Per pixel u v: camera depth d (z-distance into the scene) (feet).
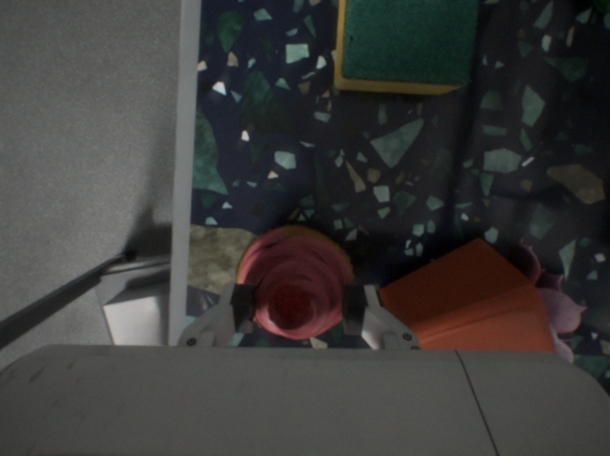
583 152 0.699
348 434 0.326
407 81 0.580
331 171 0.698
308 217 0.715
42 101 3.447
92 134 3.517
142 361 0.392
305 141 0.686
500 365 0.390
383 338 0.456
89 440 0.320
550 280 0.573
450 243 0.731
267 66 0.658
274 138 0.684
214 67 0.657
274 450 0.313
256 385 0.368
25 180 3.593
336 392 0.362
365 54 0.558
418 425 0.333
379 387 0.367
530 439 0.322
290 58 0.656
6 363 3.989
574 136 0.693
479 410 0.346
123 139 3.531
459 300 0.569
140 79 3.423
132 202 3.657
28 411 0.341
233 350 0.409
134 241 3.738
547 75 0.669
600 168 0.706
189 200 0.710
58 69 3.392
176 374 0.378
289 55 0.655
